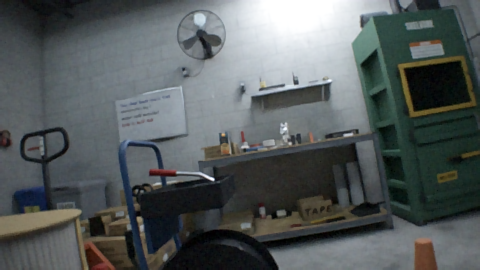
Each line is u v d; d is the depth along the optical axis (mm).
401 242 1802
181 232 2341
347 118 2861
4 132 2445
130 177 2972
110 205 2958
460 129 2076
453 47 2161
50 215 828
